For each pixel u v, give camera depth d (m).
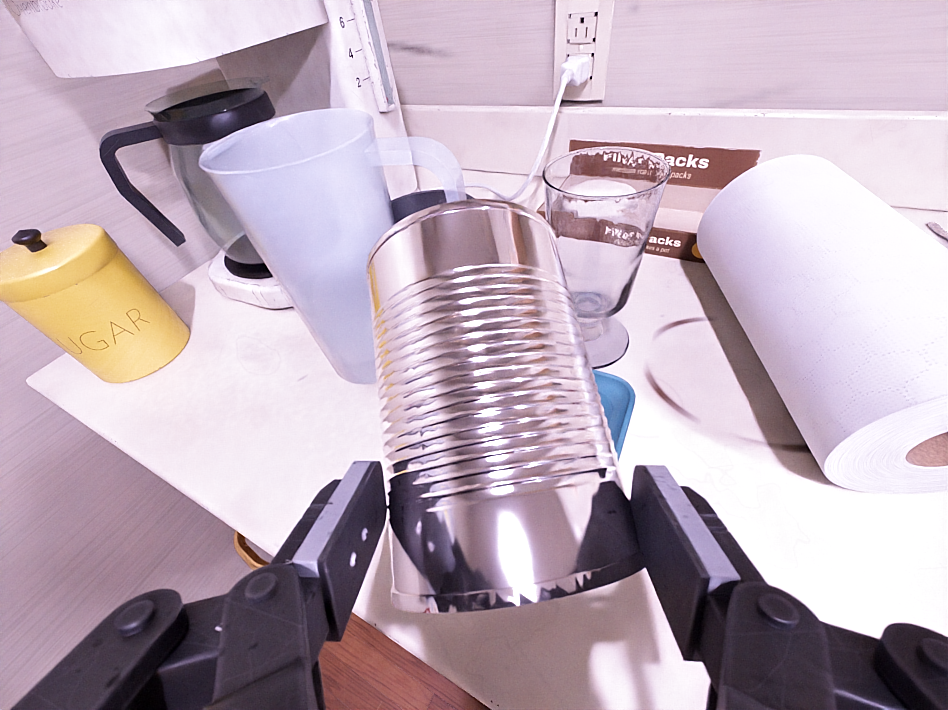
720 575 0.070
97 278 0.334
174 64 0.271
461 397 0.102
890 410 0.182
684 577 0.077
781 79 0.430
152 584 0.658
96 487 0.548
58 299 0.320
